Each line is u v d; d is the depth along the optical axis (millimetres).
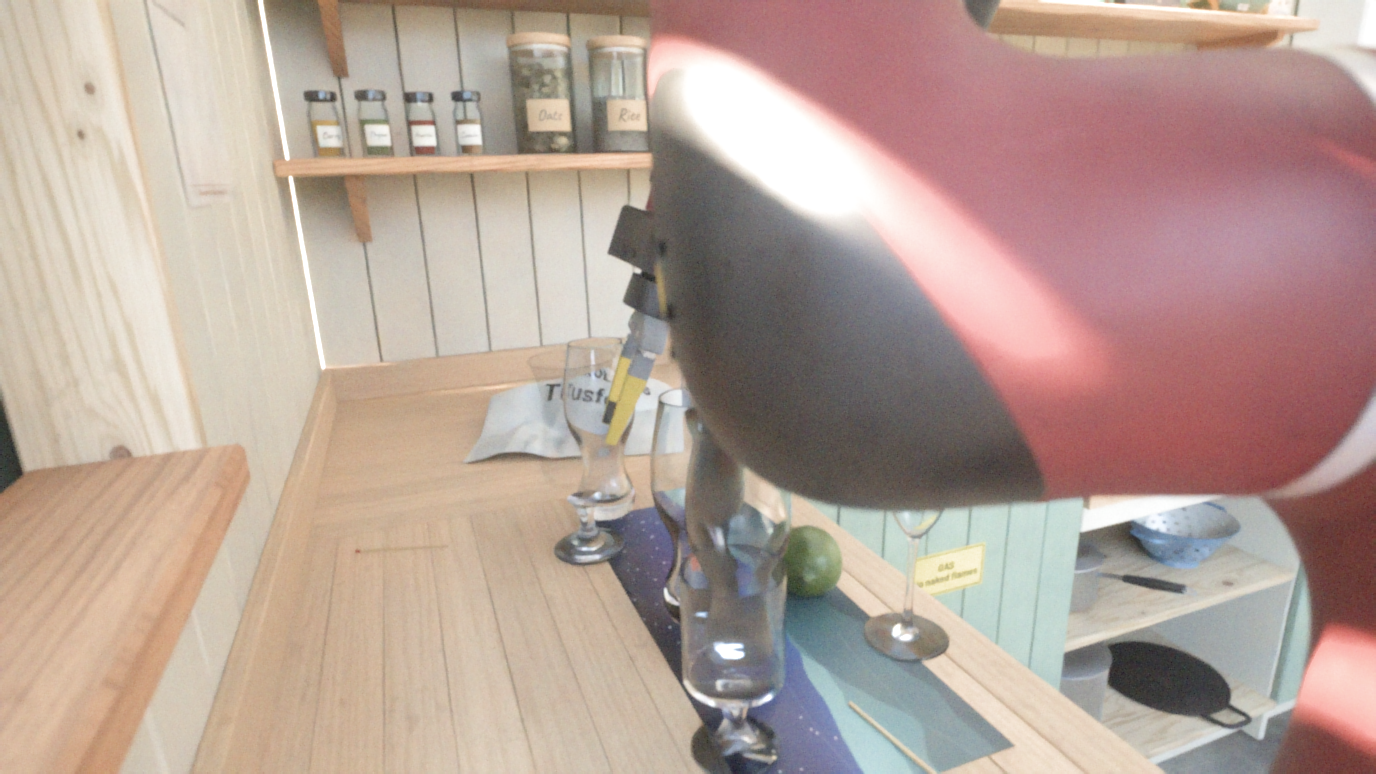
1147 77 198
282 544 684
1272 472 207
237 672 504
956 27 213
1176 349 183
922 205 184
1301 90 189
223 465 477
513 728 533
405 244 1329
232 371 654
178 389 500
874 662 593
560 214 1413
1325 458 201
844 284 187
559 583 722
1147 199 180
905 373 188
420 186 1314
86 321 472
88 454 490
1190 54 208
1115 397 188
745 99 209
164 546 371
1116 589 1572
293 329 1048
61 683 270
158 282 481
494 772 494
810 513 855
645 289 700
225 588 541
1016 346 184
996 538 1231
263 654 554
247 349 727
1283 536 1632
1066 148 186
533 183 1381
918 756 497
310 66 1211
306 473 875
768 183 198
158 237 484
